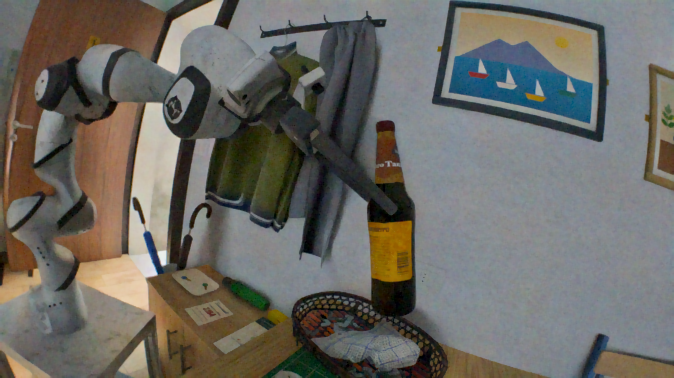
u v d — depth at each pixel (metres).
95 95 0.393
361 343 0.468
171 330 0.760
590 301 0.468
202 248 1.183
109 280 1.366
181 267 1.054
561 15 0.480
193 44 0.291
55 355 0.324
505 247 0.595
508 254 0.590
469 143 0.645
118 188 1.579
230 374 0.399
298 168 0.820
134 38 1.335
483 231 0.624
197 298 0.848
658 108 0.364
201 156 1.196
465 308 0.635
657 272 0.367
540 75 0.538
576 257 0.500
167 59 1.662
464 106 0.632
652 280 0.374
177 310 0.738
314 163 0.728
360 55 0.701
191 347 0.694
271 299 0.959
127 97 0.365
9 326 0.288
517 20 0.554
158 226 2.005
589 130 0.473
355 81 0.700
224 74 0.296
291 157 0.819
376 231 0.324
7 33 0.596
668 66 0.331
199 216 1.194
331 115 0.716
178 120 0.309
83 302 0.508
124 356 0.476
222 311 0.824
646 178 0.391
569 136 0.515
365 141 0.787
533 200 0.564
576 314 0.485
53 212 0.384
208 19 1.542
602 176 0.470
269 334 0.559
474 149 0.638
